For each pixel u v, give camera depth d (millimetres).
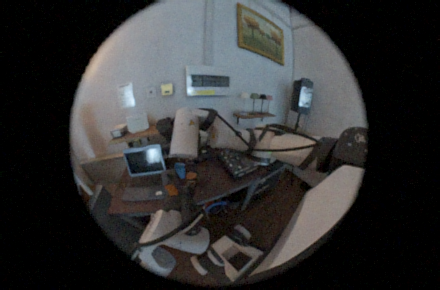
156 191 463
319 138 152
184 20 427
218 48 663
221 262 241
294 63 1044
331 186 54
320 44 520
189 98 780
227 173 655
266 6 467
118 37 265
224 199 1159
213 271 319
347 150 74
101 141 529
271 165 912
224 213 973
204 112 237
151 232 91
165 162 737
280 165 941
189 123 209
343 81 477
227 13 486
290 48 919
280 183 1320
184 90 733
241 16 515
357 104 387
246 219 883
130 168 519
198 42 579
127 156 506
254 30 638
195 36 542
